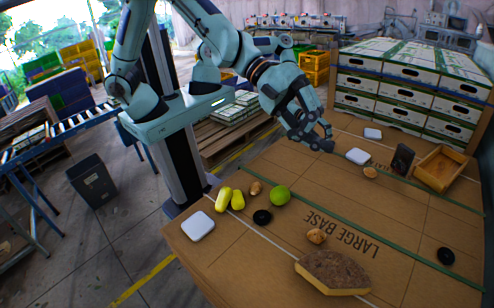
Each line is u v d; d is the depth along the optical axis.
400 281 0.464
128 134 2.180
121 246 1.480
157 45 0.843
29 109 2.298
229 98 1.048
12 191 2.092
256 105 2.776
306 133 0.408
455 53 1.342
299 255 0.570
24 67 4.736
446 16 2.355
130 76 0.701
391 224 0.610
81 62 5.973
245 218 0.692
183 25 8.693
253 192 0.757
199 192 1.535
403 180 0.753
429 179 0.696
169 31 17.986
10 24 7.956
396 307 0.414
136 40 0.582
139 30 0.556
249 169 0.887
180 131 1.234
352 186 0.762
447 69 0.851
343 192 0.744
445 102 0.868
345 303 0.448
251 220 0.684
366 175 0.789
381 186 0.746
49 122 2.332
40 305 1.019
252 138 2.566
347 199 0.716
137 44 0.600
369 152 0.917
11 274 1.168
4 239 1.221
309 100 0.375
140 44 0.611
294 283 0.507
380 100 1.114
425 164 0.799
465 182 0.697
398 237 0.569
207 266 0.563
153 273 1.304
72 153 2.734
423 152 0.882
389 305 0.422
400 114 1.072
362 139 1.005
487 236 0.567
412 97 0.980
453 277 0.430
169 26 18.154
